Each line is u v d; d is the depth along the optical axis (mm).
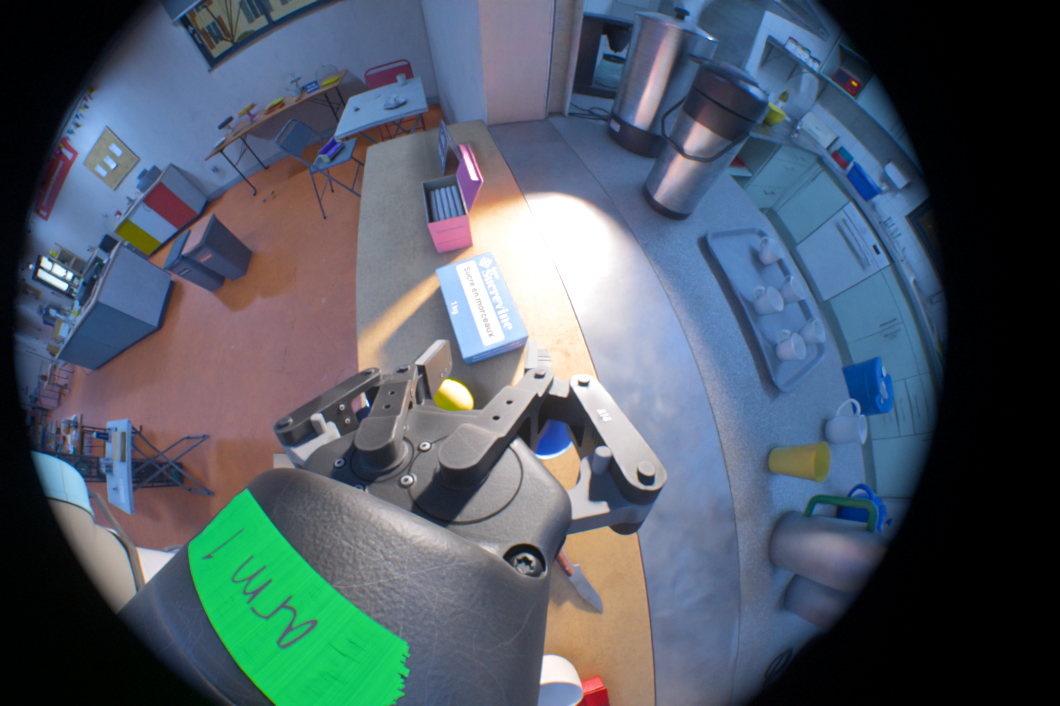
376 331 459
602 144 632
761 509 258
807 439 282
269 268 1757
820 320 371
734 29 526
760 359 368
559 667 178
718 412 347
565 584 276
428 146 673
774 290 362
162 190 1684
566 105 669
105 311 1038
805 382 328
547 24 407
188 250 1236
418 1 1374
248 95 1616
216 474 1148
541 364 125
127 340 1534
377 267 513
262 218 2050
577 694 138
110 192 1283
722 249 467
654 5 565
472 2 369
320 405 92
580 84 747
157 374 1497
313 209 1962
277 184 2267
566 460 355
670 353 399
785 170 1009
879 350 606
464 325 393
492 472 61
